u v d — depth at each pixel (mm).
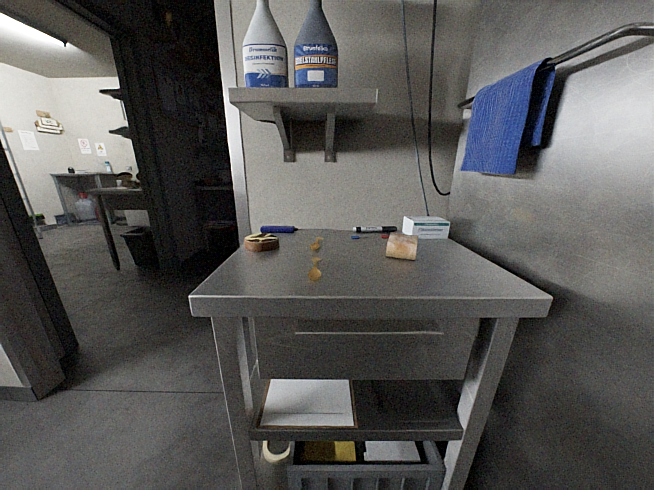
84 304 1783
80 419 960
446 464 559
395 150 711
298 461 696
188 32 2462
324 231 712
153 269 2419
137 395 1071
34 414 973
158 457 838
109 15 1530
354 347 418
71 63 3359
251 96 490
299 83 527
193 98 2571
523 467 429
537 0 405
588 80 327
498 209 503
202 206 2673
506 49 478
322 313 358
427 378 441
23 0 2059
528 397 423
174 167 2266
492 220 521
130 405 1024
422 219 657
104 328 1518
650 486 257
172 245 2240
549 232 387
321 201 758
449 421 508
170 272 2297
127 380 1146
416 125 689
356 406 541
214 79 2797
